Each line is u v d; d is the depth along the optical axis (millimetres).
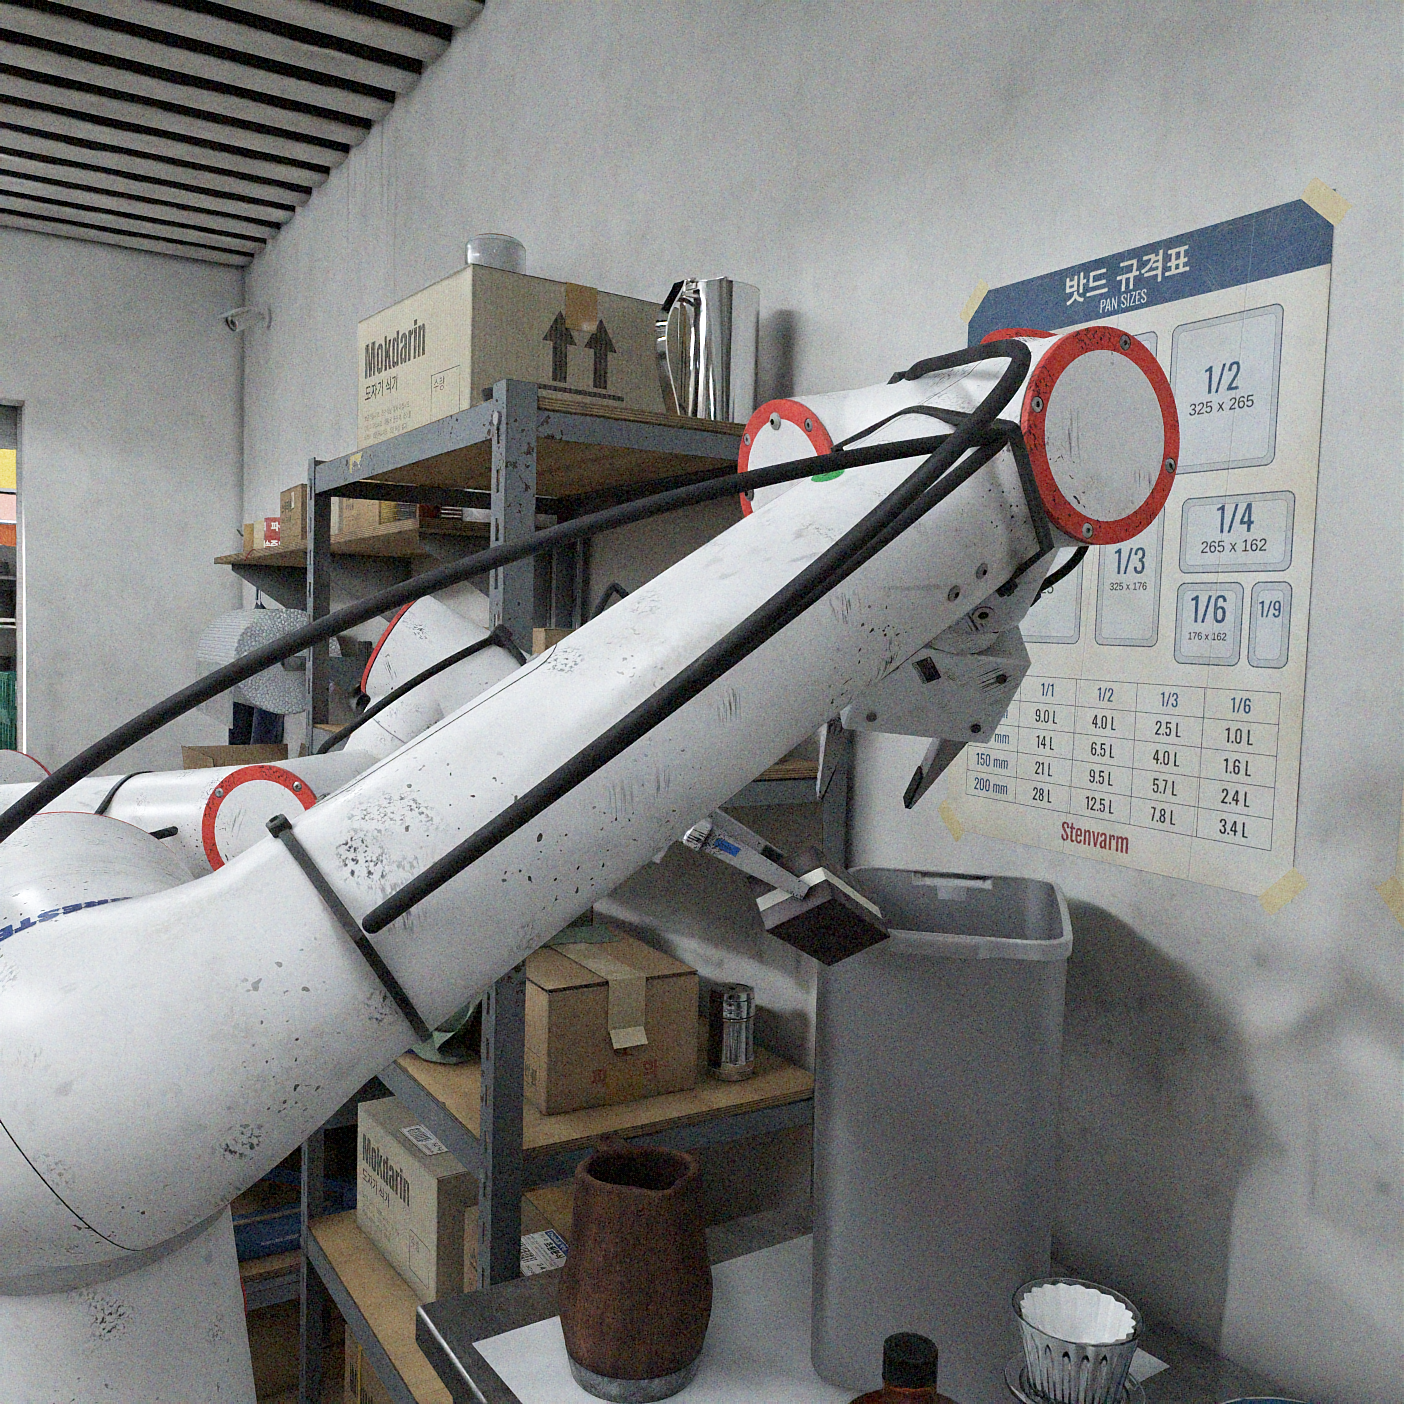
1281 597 1051
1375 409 983
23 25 2672
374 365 1836
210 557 4489
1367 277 988
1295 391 1039
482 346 1580
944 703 716
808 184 1613
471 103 2608
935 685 705
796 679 401
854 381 1536
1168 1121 1152
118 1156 316
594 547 2138
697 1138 1446
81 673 4290
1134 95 1177
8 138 3306
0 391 4110
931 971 972
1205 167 1112
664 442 1365
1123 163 1188
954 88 1383
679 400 1603
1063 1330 883
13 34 2769
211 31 2675
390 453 1585
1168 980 1151
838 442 529
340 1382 2204
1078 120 1235
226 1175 333
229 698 3434
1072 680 1244
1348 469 1002
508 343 1601
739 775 402
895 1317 1006
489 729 370
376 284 3168
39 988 325
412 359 1720
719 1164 1810
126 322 4296
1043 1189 978
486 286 1578
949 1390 1001
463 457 1678
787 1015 1664
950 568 431
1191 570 1126
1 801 777
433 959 347
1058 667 1260
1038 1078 965
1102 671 1212
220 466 4488
